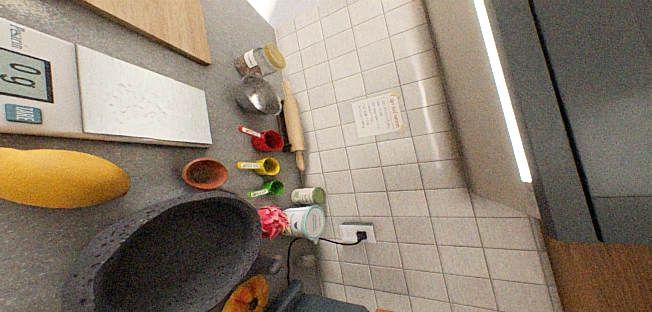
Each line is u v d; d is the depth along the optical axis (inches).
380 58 21.84
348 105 23.56
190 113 12.32
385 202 21.81
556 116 7.15
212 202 10.12
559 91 7.09
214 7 17.81
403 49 20.78
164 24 12.54
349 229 22.05
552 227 7.32
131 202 9.67
